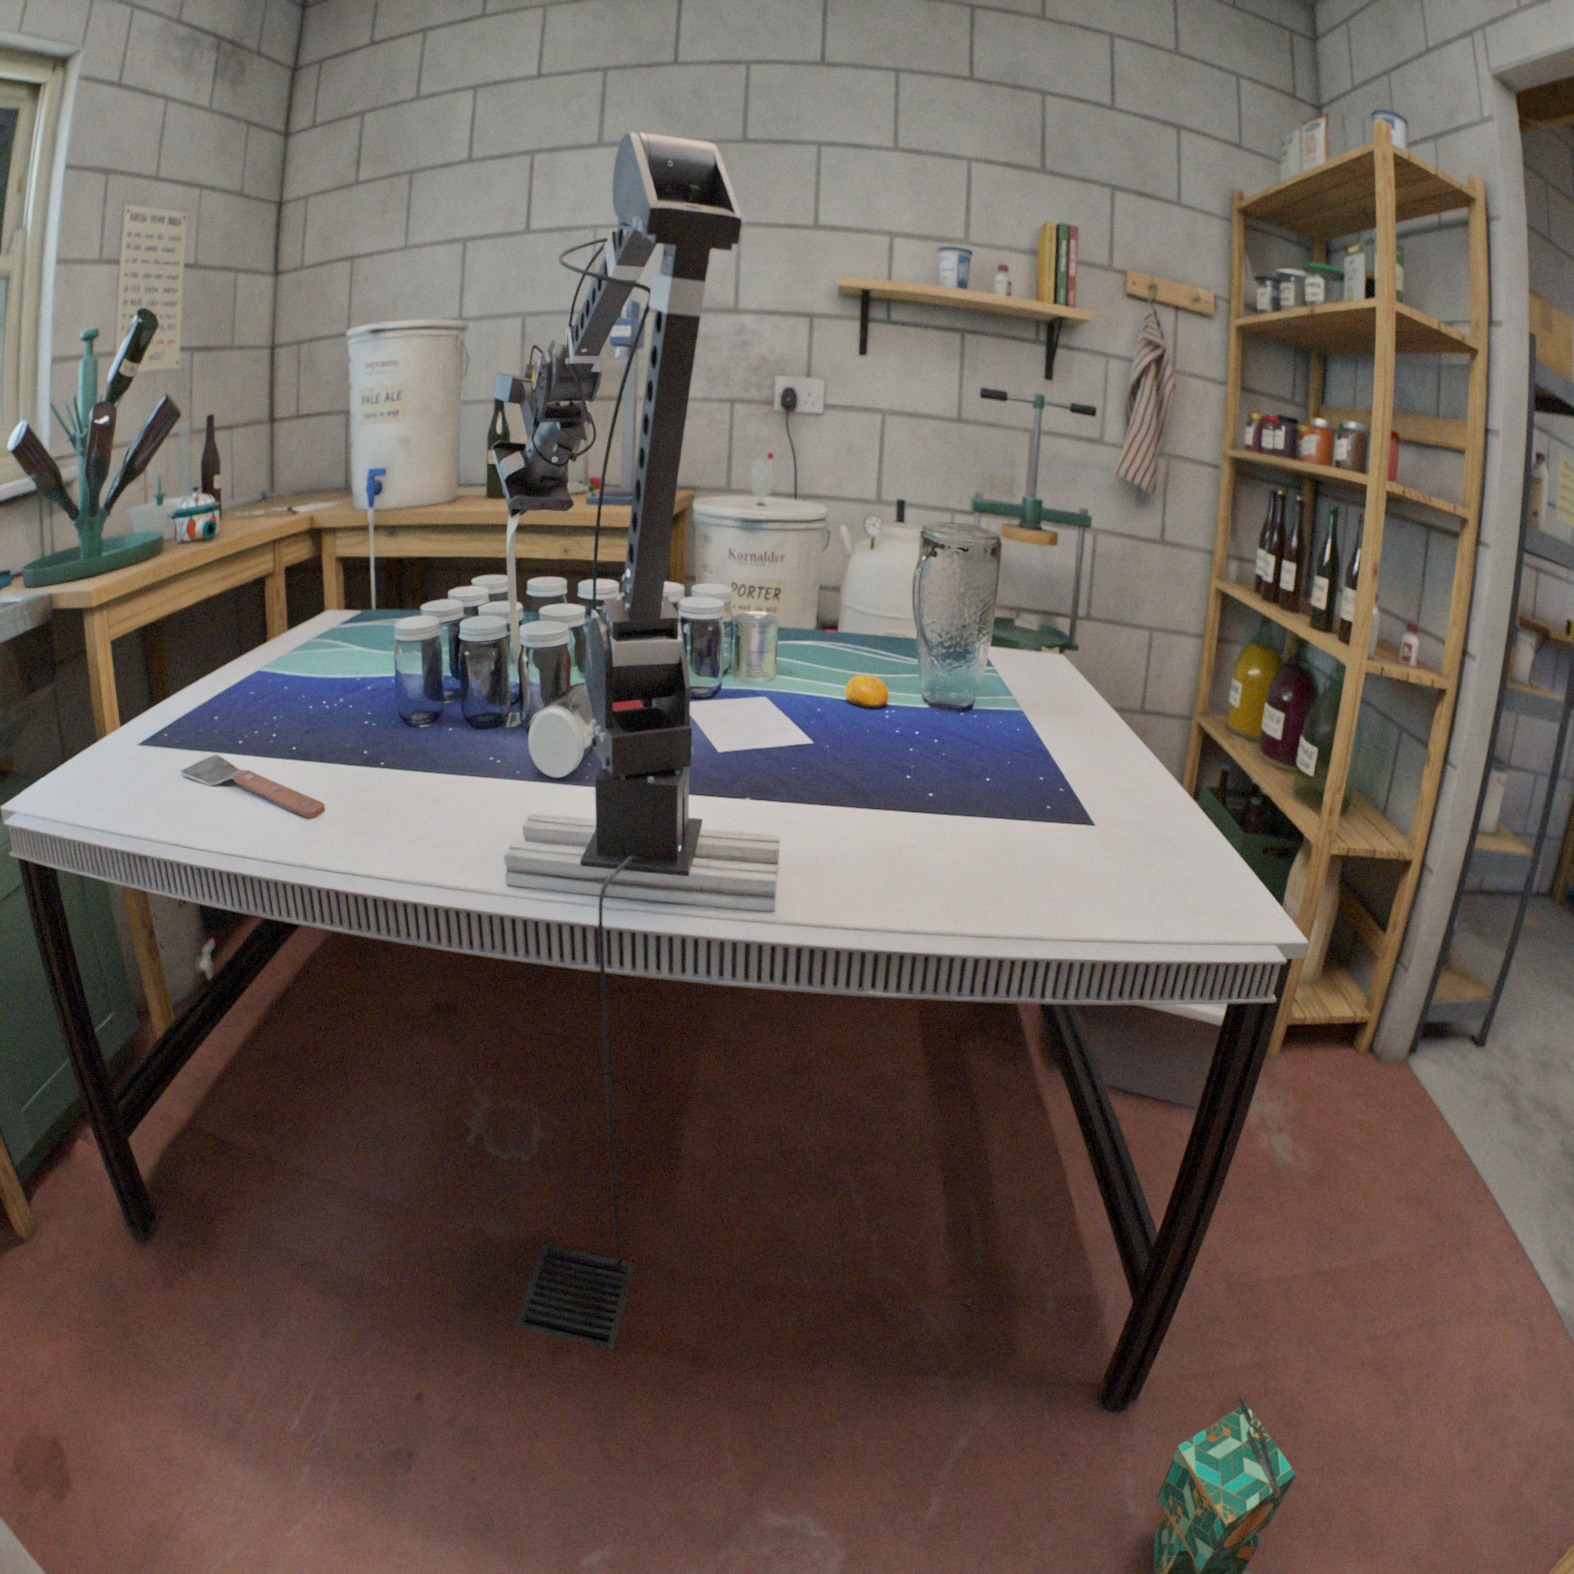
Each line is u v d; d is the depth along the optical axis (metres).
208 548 1.605
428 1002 1.914
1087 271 2.235
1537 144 1.754
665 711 0.890
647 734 0.832
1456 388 1.495
